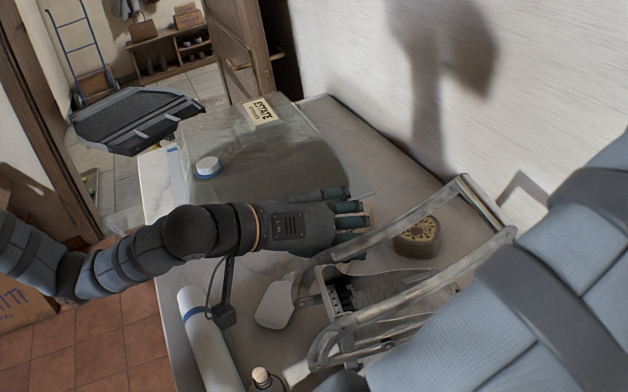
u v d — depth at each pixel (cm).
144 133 177.2
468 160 70.8
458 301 13.0
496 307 11.5
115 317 192.3
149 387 159.4
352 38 94.7
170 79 461.5
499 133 60.8
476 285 12.9
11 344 185.0
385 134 97.4
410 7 69.6
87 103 447.5
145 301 198.4
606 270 10.0
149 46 474.4
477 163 68.7
